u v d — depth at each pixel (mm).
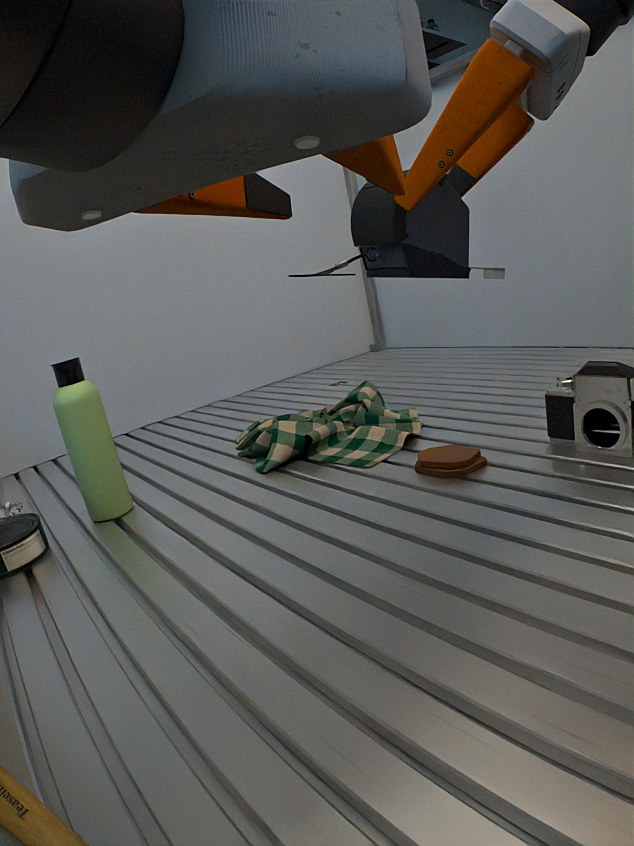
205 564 408
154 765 219
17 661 313
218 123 97
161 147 104
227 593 361
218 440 768
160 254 953
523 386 729
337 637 312
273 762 213
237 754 221
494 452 515
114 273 904
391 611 320
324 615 316
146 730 242
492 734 206
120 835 181
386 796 187
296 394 986
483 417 629
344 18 90
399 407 748
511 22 217
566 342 933
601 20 234
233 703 270
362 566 363
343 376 1057
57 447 877
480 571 327
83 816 191
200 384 1039
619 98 693
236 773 210
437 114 963
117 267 906
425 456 503
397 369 1020
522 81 230
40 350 840
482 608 291
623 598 268
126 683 281
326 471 558
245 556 409
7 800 168
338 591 339
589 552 318
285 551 409
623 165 734
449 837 163
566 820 157
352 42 91
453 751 202
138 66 80
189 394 1027
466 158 338
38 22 57
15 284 798
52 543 536
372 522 430
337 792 203
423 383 872
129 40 75
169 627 352
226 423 863
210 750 225
